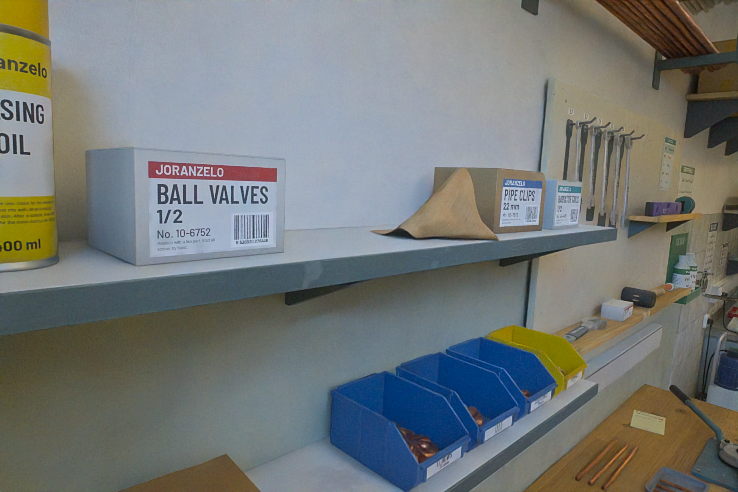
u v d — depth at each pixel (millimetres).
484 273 963
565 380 853
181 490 458
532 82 999
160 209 340
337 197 665
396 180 744
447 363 834
